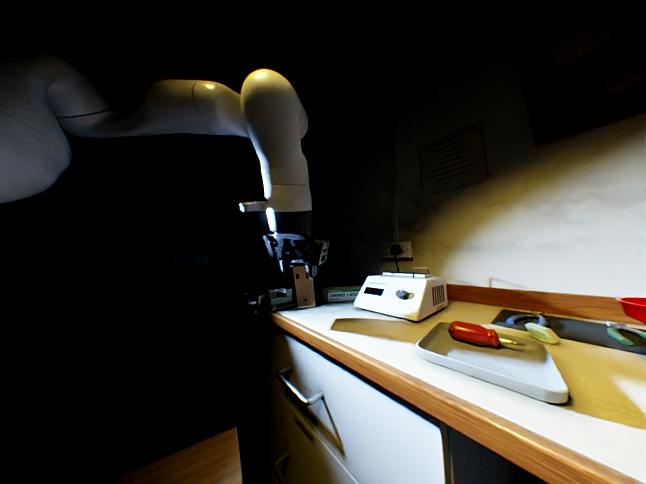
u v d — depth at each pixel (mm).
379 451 231
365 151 978
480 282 570
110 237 1857
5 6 857
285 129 215
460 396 171
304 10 1064
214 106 219
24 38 1200
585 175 442
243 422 875
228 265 2433
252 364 1369
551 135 478
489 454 300
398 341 289
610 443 127
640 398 169
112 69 1392
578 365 223
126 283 1899
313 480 314
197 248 2221
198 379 1194
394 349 263
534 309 469
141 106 233
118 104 1393
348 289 592
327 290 576
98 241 1802
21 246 1523
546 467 122
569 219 454
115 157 1939
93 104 253
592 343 279
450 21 713
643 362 230
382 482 224
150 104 226
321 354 329
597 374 205
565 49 477
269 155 235
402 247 738
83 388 1107
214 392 1075
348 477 262
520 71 547
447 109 690
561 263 456
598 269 416
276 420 423
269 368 472
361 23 1099
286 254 365
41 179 162
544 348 237
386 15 959
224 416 909
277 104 198
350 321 386
